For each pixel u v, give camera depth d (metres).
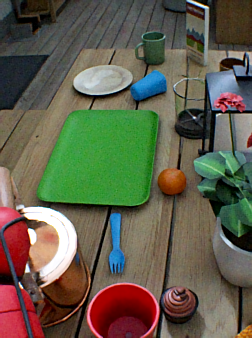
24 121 1.663
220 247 0.627
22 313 0.311
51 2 3.638
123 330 0.622
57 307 0.621
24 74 2.963
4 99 2.701
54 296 0.599
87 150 0.997
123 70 1.279
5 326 0.297
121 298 0.613
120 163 0.948
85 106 1.164
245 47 3.025
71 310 0.654
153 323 0.550
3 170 0.590
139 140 1.010
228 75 0.733
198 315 0.639
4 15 3.586
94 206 0.856
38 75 2.935
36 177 0.944
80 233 0.802
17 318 0.307
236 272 0.621
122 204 0.824
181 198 0.851
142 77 1.267
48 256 0.606
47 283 0.572
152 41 1.261
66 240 0.632
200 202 0.837
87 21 3.720
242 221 0.503
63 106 1.175
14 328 0.299
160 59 1.313
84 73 1.288
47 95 2.690
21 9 3.923
